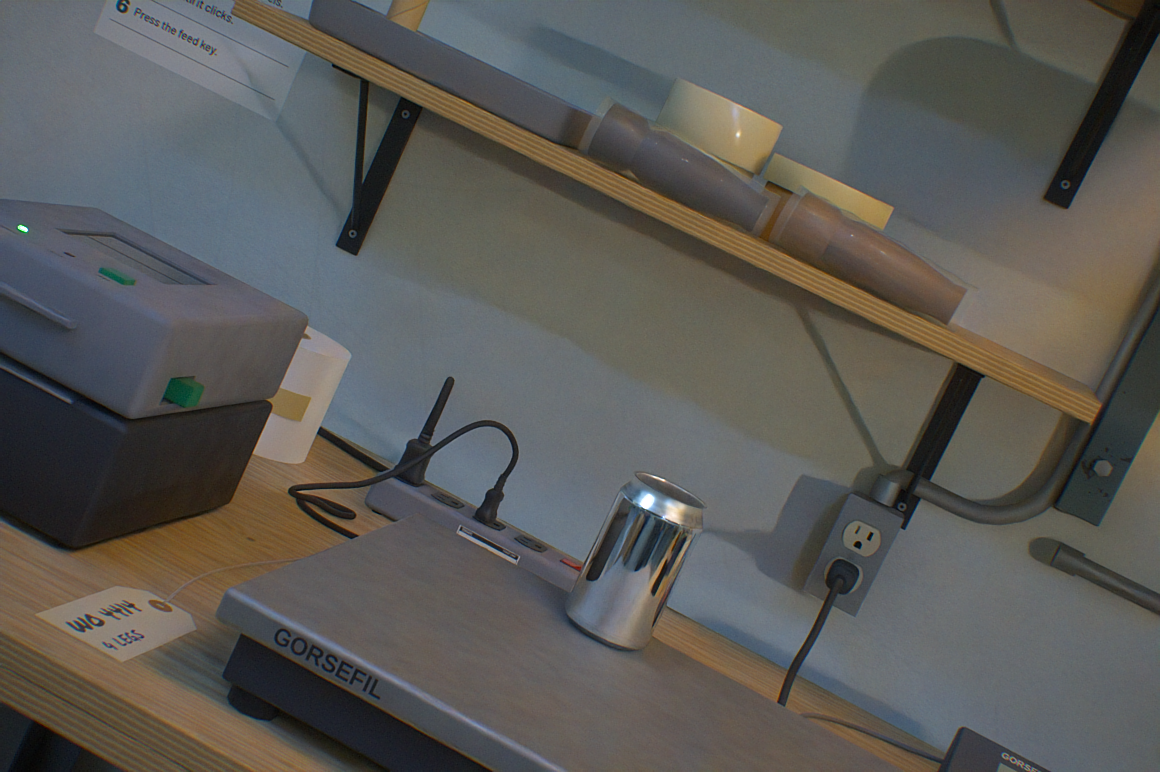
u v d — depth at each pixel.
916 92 1.760
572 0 1.830
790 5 1.783
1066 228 1.734
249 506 1.516
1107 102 1.647
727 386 1.810
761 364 1.802
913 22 1.758
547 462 1.854
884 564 1.784
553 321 1.847
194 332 1.245
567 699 1.173
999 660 1.763
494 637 1.227
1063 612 1.749
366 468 1.800
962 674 1.772
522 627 1.276
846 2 1.771
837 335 1.785
